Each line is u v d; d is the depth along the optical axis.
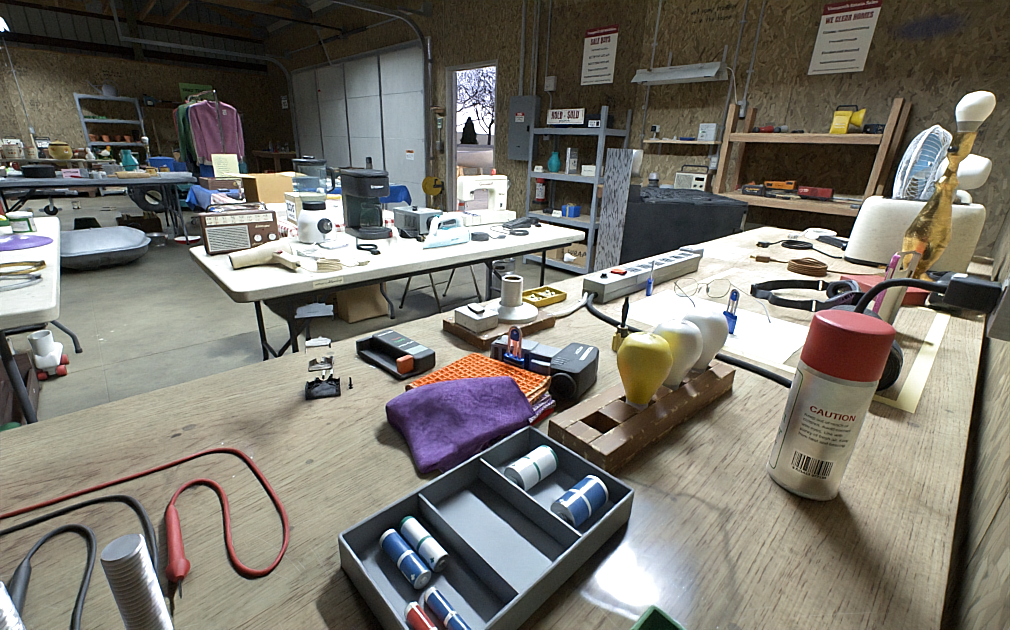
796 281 1.012
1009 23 2.323
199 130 4.935
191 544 0.349
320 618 0.298
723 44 3.312
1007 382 0.569
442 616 0.290
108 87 8.300
